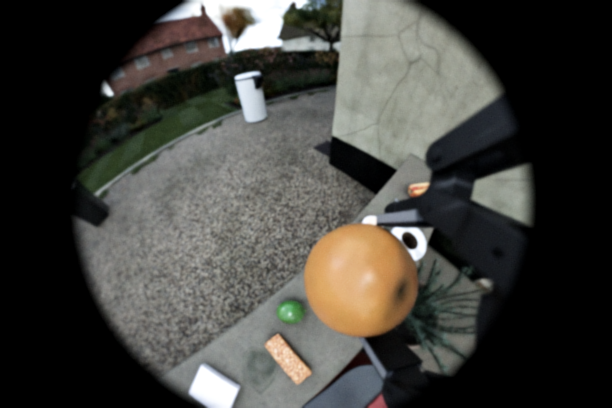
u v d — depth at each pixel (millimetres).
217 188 1204
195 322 590
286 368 220
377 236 67
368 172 1050
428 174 597
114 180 1414
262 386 201
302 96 2860
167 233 932
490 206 472
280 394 191
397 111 638
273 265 813
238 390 190
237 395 183
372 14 391
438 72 388
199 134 1969
